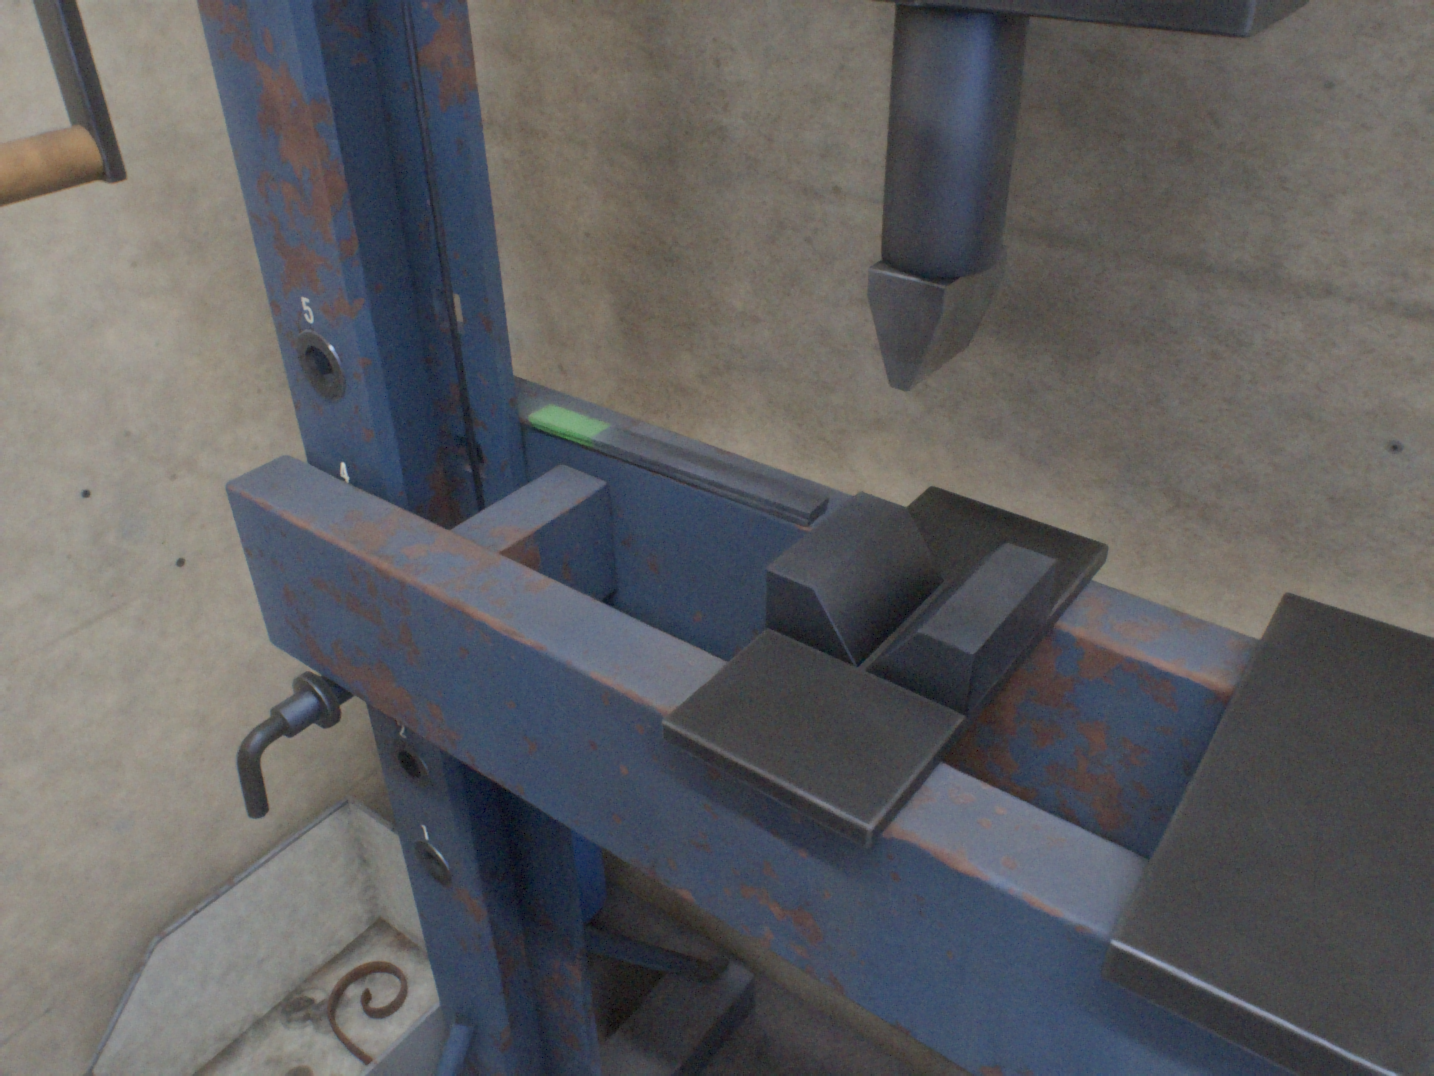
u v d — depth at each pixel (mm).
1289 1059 354
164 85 959
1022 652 513
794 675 500
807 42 805
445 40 596
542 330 1116
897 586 532
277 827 1332
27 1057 1160
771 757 460
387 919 1475
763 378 971
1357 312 668
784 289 915
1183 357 743
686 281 975
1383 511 710
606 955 1118
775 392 970
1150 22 325
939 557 571
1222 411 744
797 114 836
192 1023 1285
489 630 561
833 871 479
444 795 794
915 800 455
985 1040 467
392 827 1323
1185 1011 370
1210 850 405
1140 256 731
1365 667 483
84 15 893
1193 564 805
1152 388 766
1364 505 715
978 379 844
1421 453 681
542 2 933
